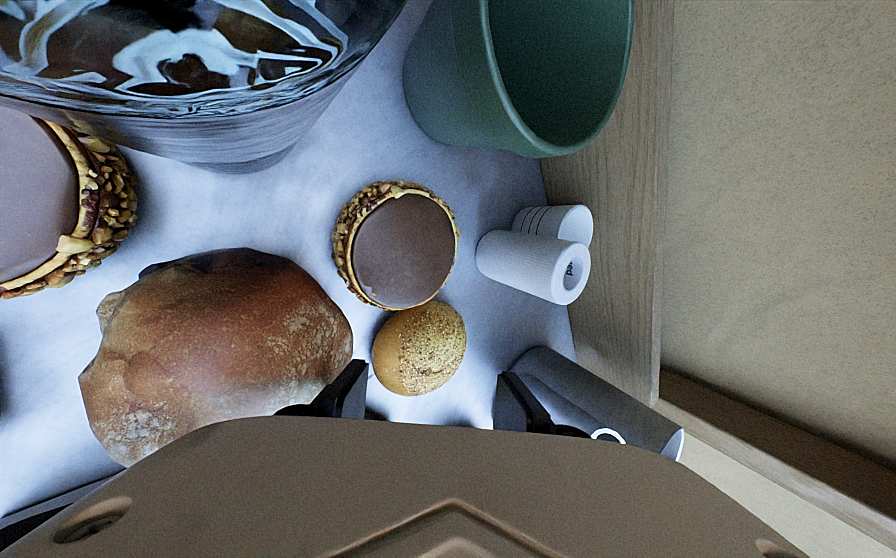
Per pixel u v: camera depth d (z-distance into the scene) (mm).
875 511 209
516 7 147
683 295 284
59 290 109
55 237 86
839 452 237
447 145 189
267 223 142
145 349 90
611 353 312
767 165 188
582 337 337
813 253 194
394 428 50
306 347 114
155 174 116
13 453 112
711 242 238
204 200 126
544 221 214
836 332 208
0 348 104
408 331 176
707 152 208
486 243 218
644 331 258
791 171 181
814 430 259
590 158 206
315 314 123
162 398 93
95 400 92
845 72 147
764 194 197
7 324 104
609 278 255
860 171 160
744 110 182
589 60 143
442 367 186
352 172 159
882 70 139
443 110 135
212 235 131
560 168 231
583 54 144
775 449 253
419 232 158
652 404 309
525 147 116
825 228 183
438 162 188
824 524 305
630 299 250
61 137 83
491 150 211
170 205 121
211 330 95
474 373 262
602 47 137
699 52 183
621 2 126
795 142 173
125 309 93
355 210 143
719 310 265
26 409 111
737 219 216
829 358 220
